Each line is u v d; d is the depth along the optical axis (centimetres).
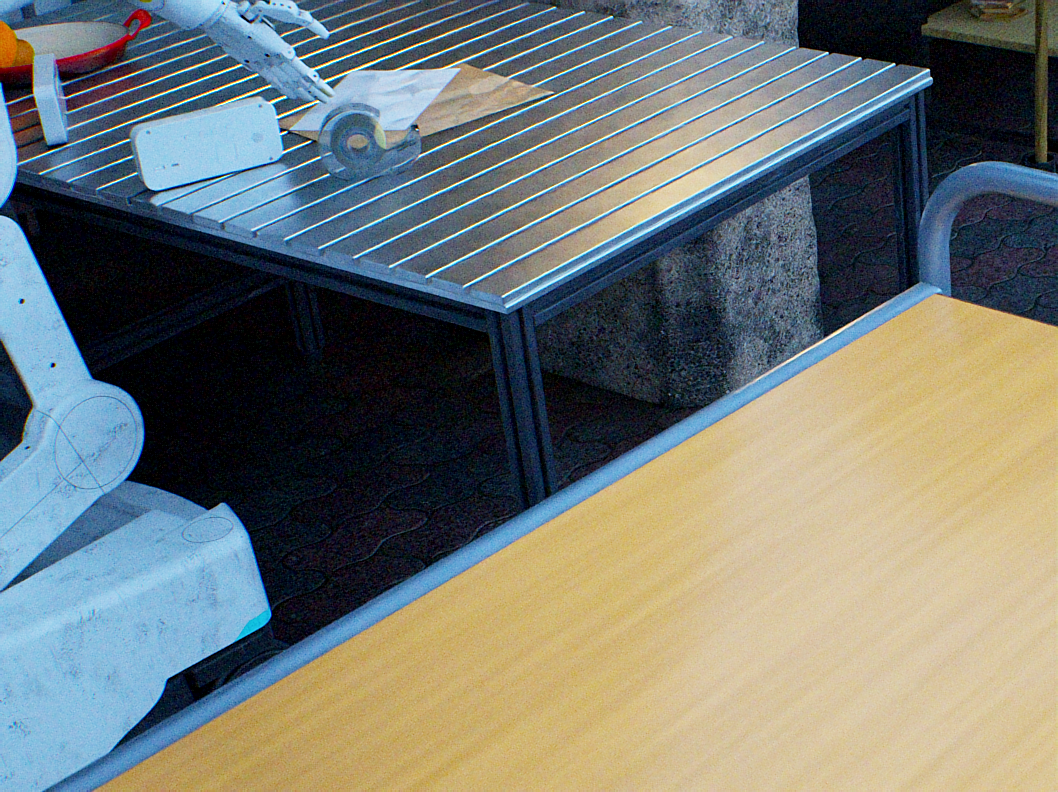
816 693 118.9
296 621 326.6
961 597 127.2
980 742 114.2
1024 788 110.5
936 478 140.3
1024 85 539.1
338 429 383.4
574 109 294.3
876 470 141.6
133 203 269.6
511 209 261.7
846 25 591.7
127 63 320.7
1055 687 118.5
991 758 112.9
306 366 407.5
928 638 123.4
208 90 307.4
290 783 113.2
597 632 125.3
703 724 116.6
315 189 269.7
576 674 121.4
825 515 136.5
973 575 129.4
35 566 284.7
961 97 532.9
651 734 116.0
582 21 330.8
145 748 116.1
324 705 119.6
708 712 117.6
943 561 130.9
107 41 326.5
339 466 370.7
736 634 124.5
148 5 246.5
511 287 239.5
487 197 264.8
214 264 455.0
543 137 283.8
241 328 424.9
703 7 355.2
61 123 286.2
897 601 127.1
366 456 373.7
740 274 381.1
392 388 397.6
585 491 140.1
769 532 134.9
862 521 135.7
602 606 127.8
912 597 127.4
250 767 114.6
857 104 290.8
